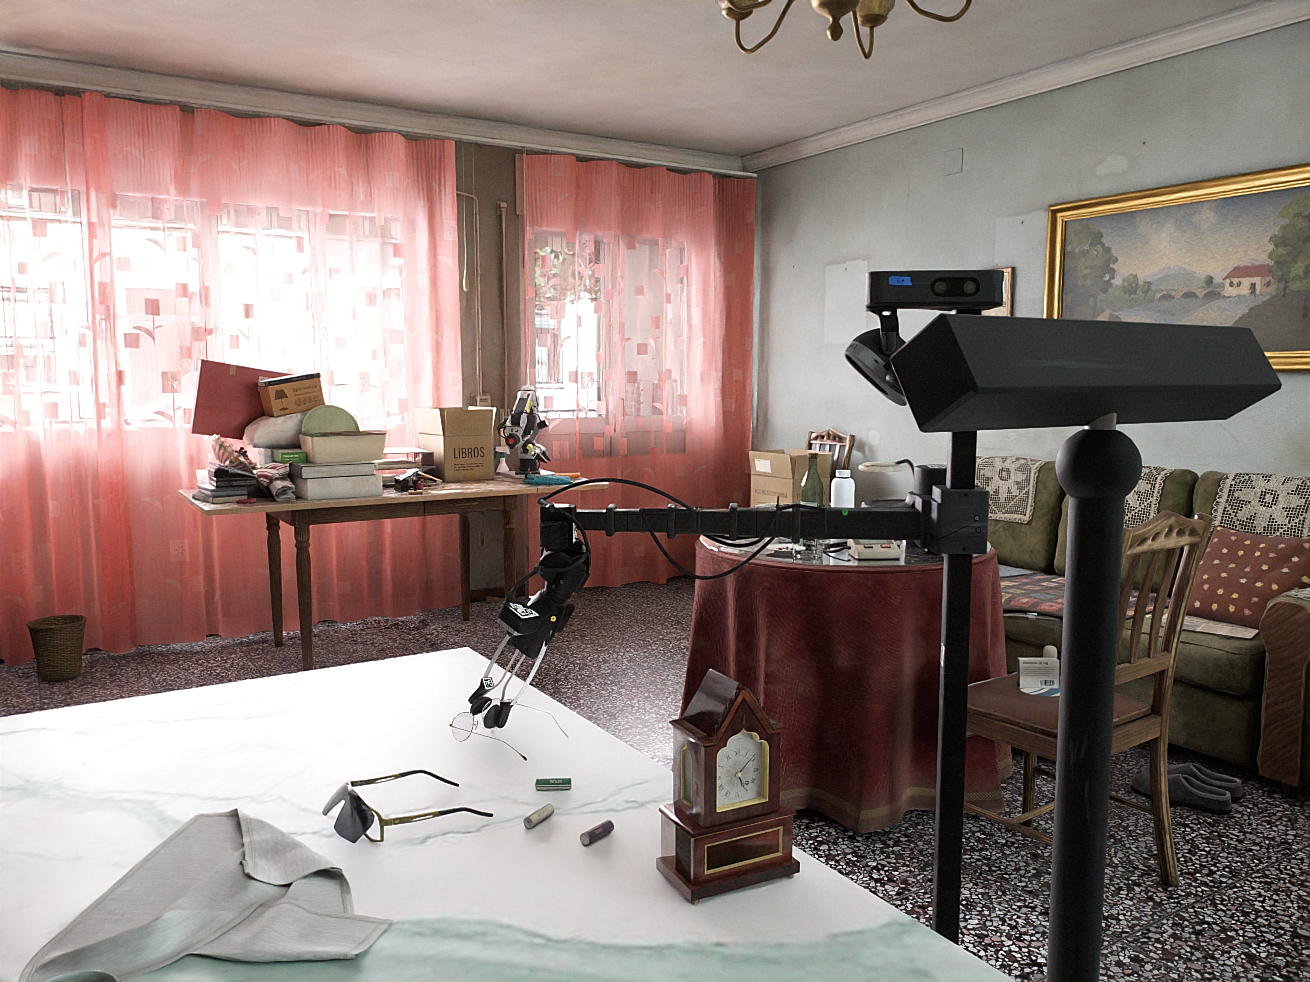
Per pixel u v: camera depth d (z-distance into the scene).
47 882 1.124
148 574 4.608
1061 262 4.461
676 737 1.127
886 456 5.460
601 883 1.121
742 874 1.103
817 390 5.894
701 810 1.084
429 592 5.363
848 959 0.975
